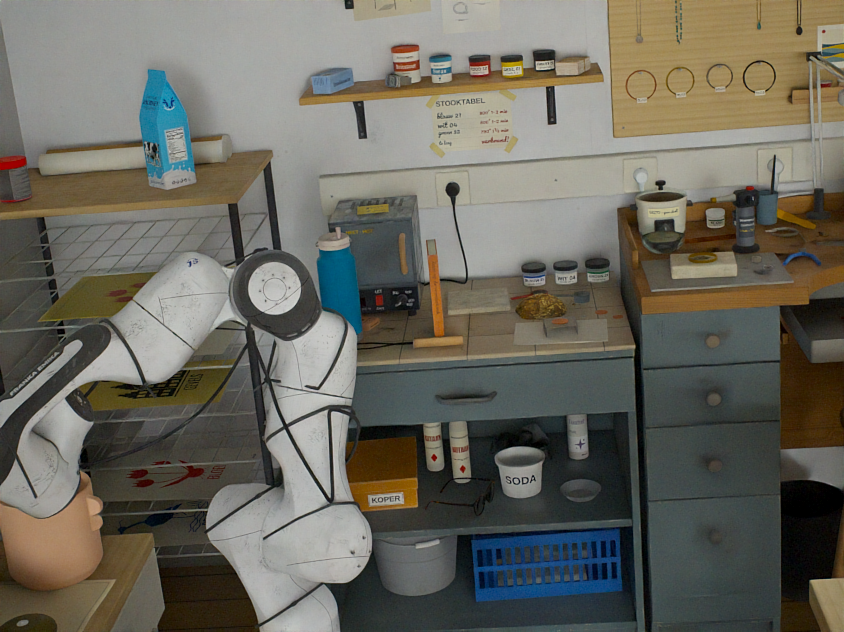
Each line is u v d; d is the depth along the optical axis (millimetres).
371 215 3204
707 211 3297
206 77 3373
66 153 3310
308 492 1758
